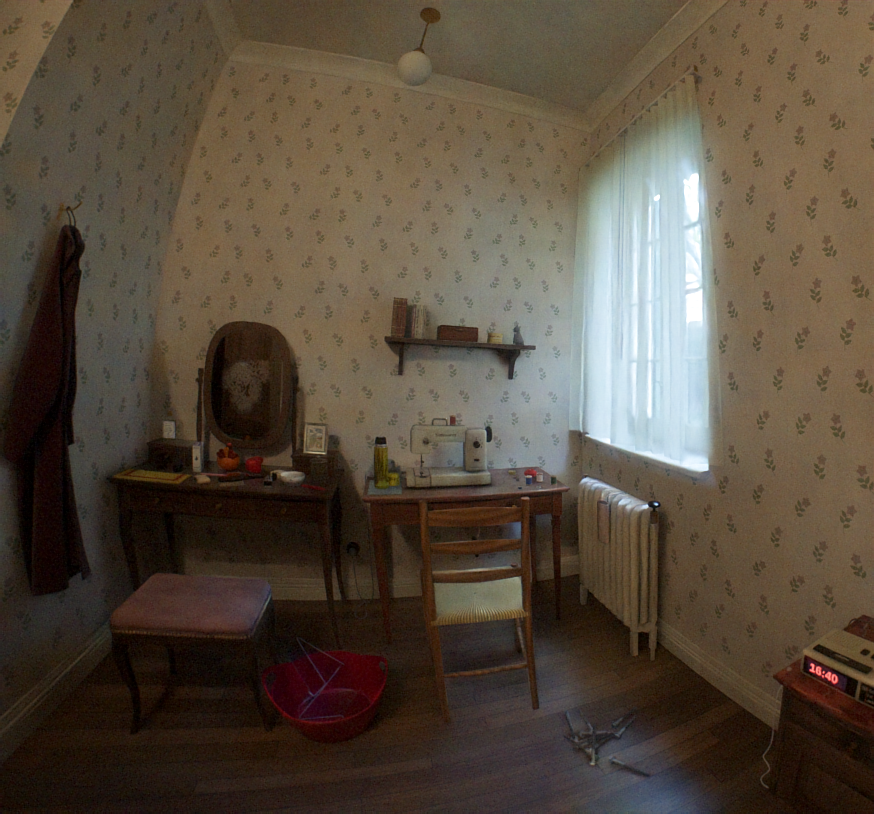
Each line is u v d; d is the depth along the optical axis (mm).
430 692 1142
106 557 835
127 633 577
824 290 1224
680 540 1652
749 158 1552
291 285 1827
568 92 2596
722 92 1718
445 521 1179
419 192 2262
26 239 590
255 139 1772
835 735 566
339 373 1903
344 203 2026
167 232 1446
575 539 2417
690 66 1942
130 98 966
